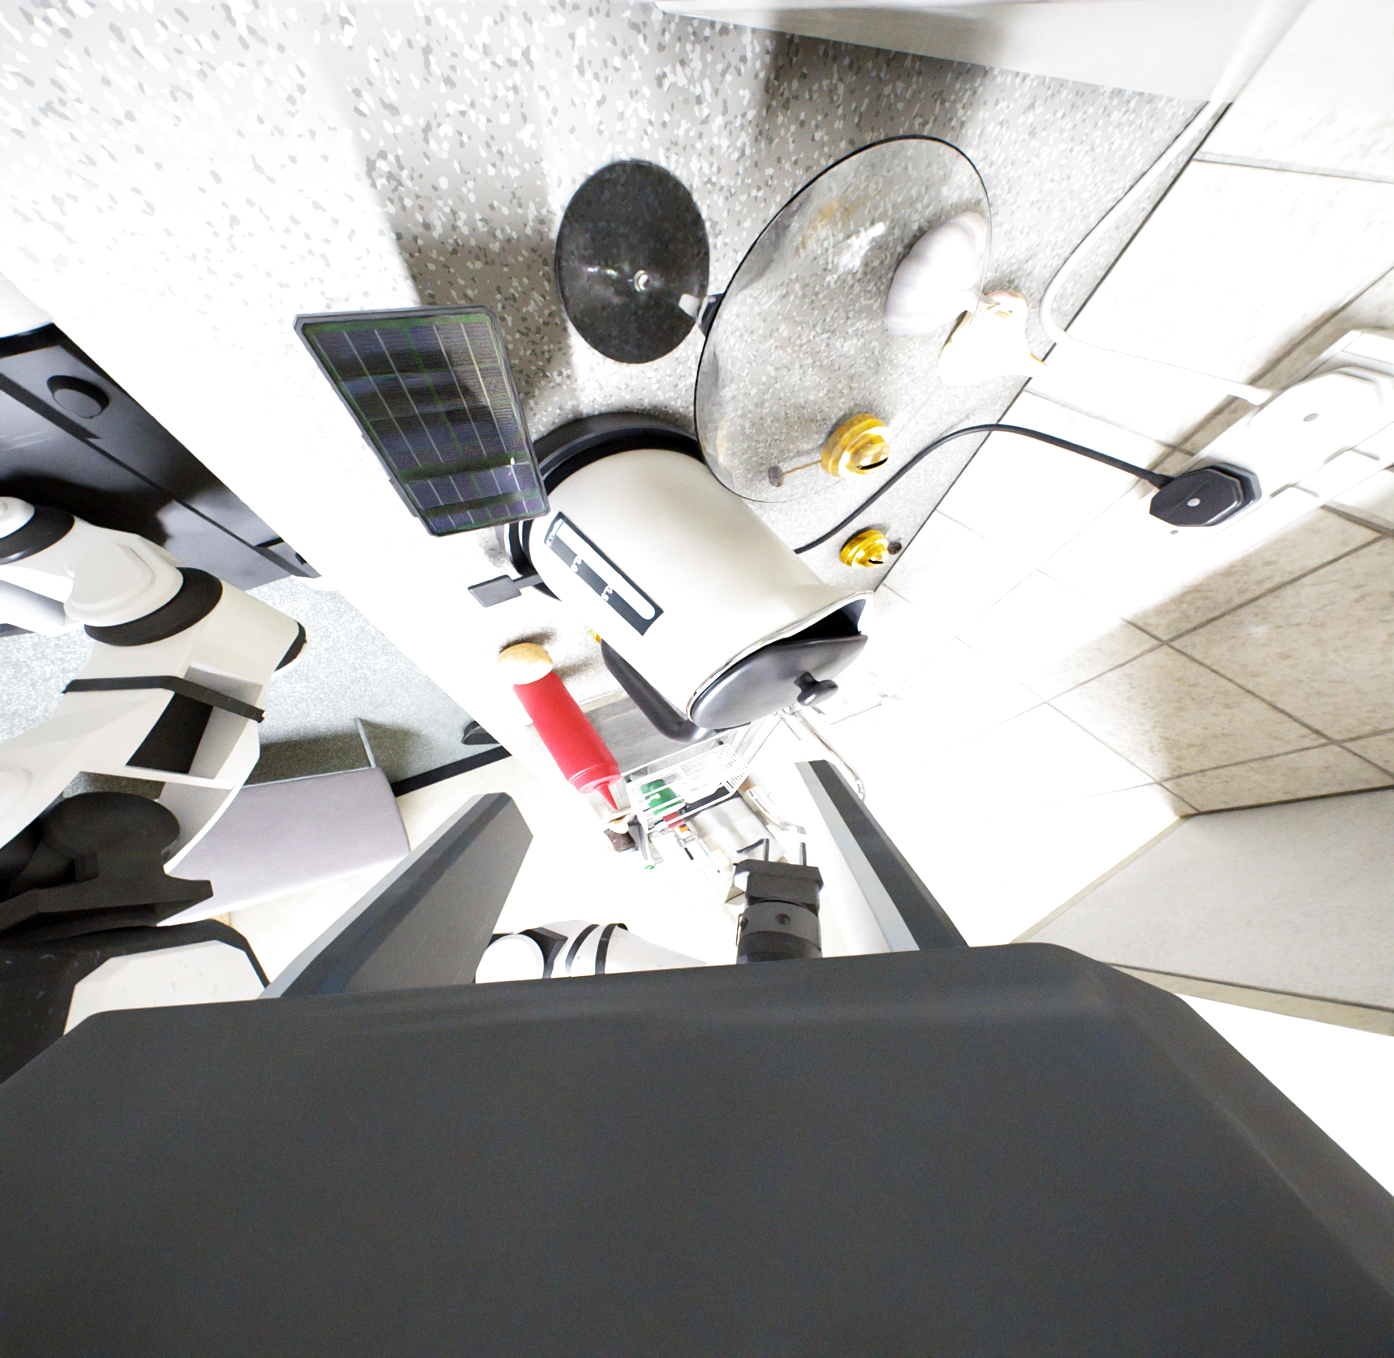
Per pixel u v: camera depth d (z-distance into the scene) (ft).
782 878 1.801
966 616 1.951
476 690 1.527
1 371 1.734
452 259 0.603
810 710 3.521
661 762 3.577
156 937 1.260
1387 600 1.031
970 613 1.927
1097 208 0.955
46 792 1.256
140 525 2.459
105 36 0.391
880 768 3.130
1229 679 1.339
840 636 0.830
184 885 1.453
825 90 0.617
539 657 1.344
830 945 5.357
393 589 1.023
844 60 0.600
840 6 0.361
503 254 0.620
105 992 1.051
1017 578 1.688
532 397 0.796
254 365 0.609
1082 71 0.579
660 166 0.612
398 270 0.590
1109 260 1.091
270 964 5.901
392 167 0.517
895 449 1.372
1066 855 2.209
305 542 0.846
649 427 0.875
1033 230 0.935
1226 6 0.250
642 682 1.236
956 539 1.806
